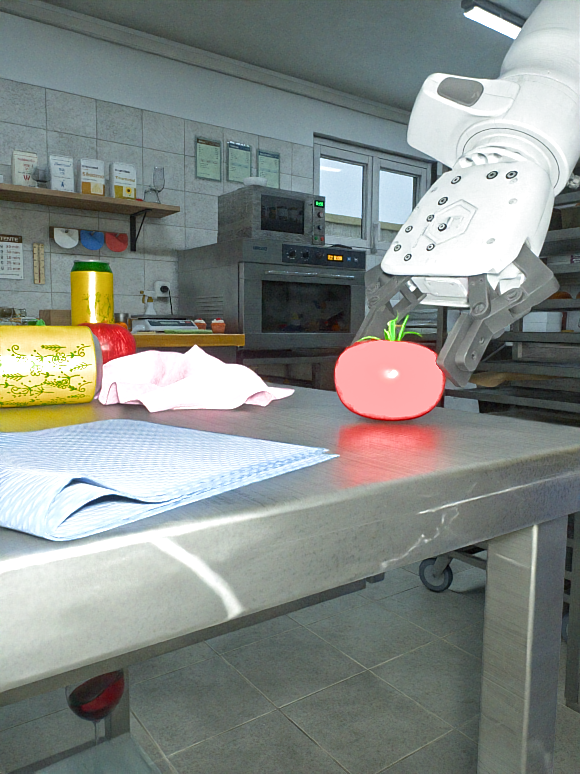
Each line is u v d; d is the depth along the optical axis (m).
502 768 0.386
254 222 3.010
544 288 0.384
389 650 1.784
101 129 3.182
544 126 0.429
